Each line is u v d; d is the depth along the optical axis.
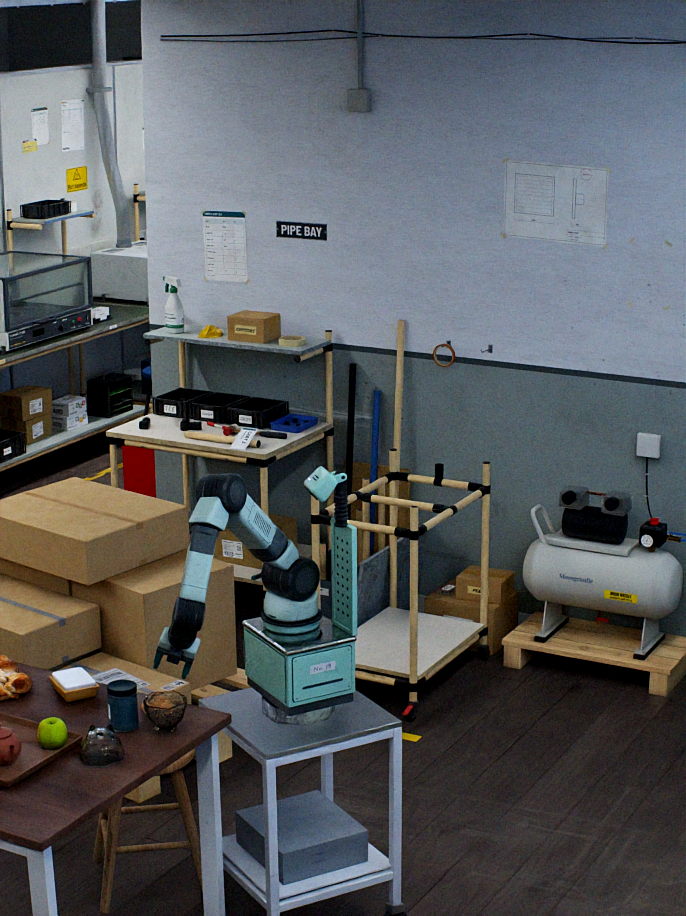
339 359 6.994
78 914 4.787
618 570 6.270
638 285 6.292
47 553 5.920
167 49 7.030
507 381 6.651
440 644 6.333
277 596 4.508
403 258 6.740
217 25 6.887
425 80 6.504
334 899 4.876
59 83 9.589
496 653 6.666
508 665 6.528
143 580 5.874
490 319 6.622
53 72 9.527
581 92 6.212
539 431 6.636
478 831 5.267
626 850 5.126
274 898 4.445
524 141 6.370
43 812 3.851
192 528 4.181
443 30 6.415
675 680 6.315
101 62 9.750
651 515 6.436
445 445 6.853
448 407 6.805
